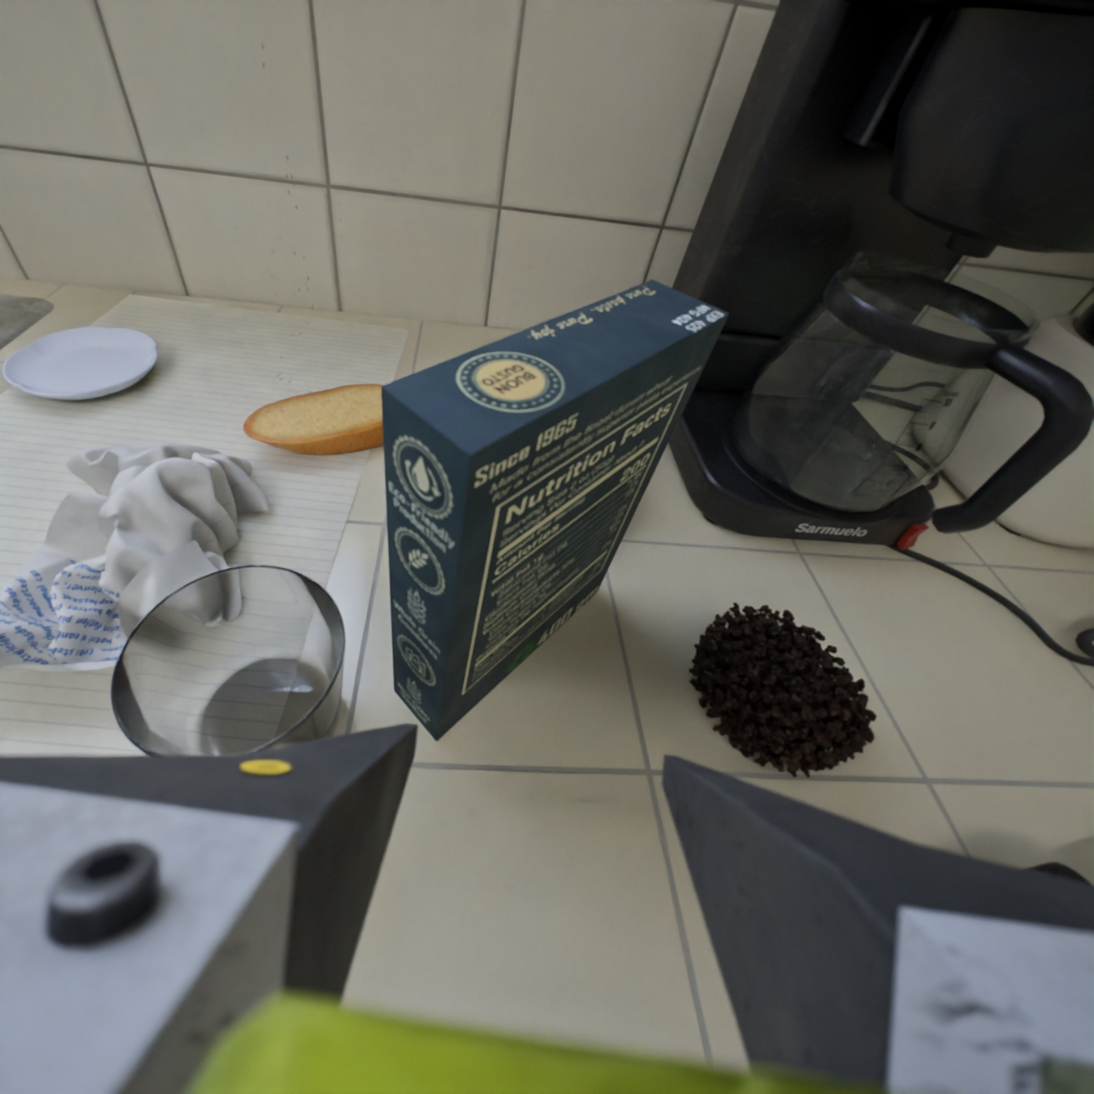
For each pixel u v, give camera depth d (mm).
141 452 312
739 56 403
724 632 279
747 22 389
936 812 254
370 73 410
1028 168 213
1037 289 539
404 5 382
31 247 504
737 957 65
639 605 322
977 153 222
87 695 247
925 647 324
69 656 246
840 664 278
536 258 514
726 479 364
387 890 208
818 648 278
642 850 228
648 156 451
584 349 159
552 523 185
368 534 338
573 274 525
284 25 389
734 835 68
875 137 293
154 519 271
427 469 135
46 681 250
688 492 392
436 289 536
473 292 538
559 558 218
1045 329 398
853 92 299
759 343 415
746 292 384
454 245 504
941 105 230
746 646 278
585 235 498
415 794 234
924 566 375
